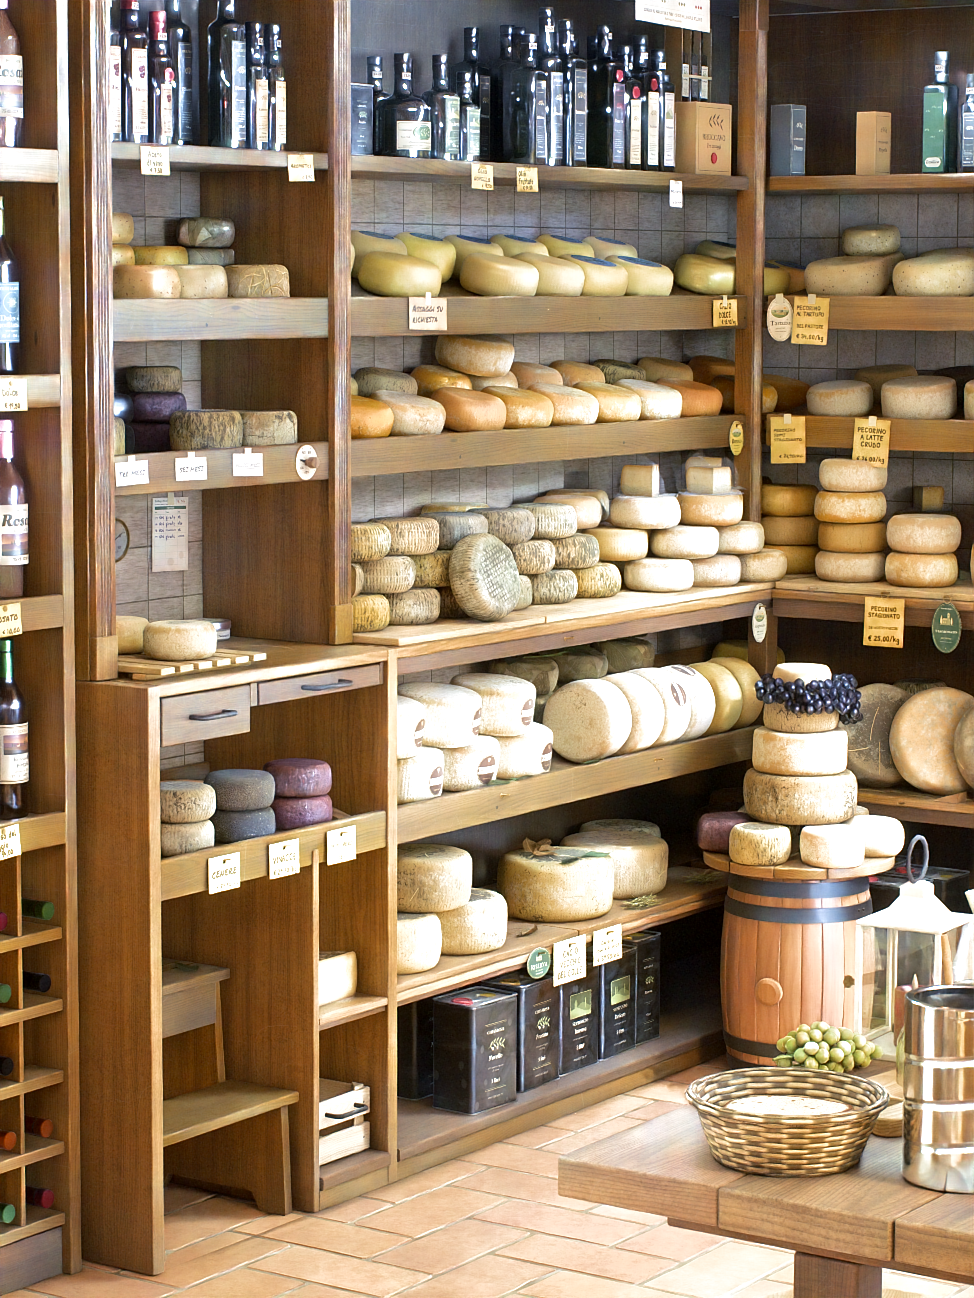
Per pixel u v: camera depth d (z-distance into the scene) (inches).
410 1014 253.77
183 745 244.04
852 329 280.59
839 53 297.42
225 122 226.70
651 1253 223.25
